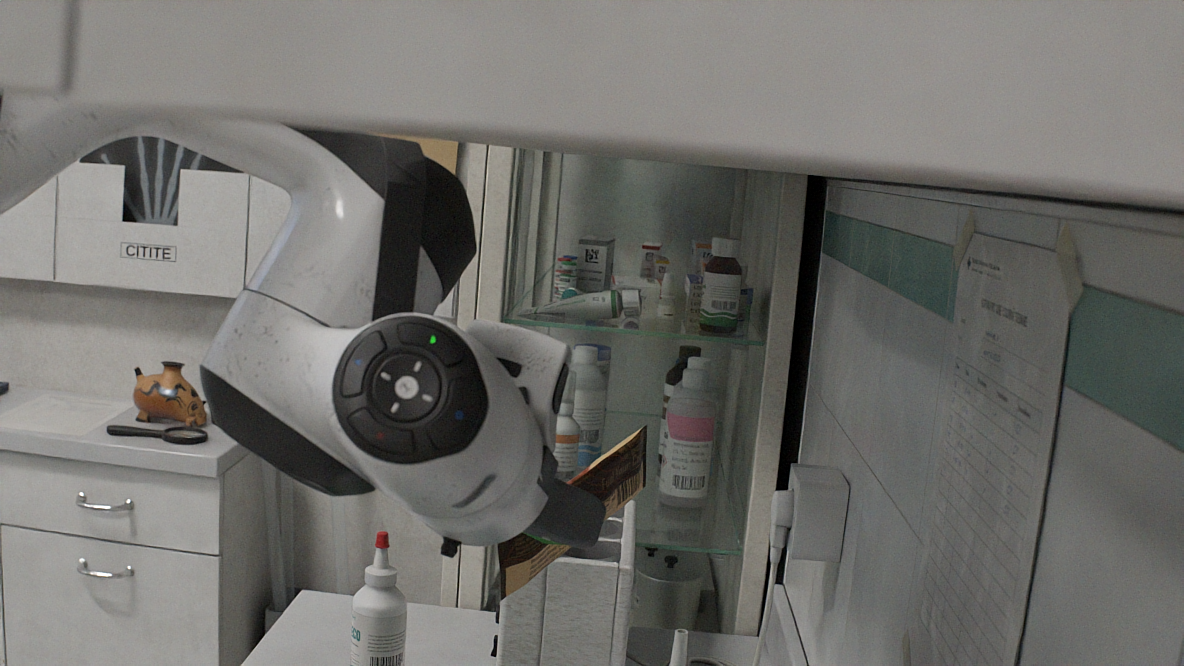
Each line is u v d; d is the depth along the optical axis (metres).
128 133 0.597
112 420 2.198
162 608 2.087
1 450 2.069
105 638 2.103
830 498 1.066
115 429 2.086
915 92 0.179
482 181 1.398
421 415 0.533
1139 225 0.466
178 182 2.297
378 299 0.601
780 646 1.287
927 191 0.857
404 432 0.530
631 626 1.441
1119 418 0.474
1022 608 0.562
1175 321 0.426
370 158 0.610
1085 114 0.177
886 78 0.179
